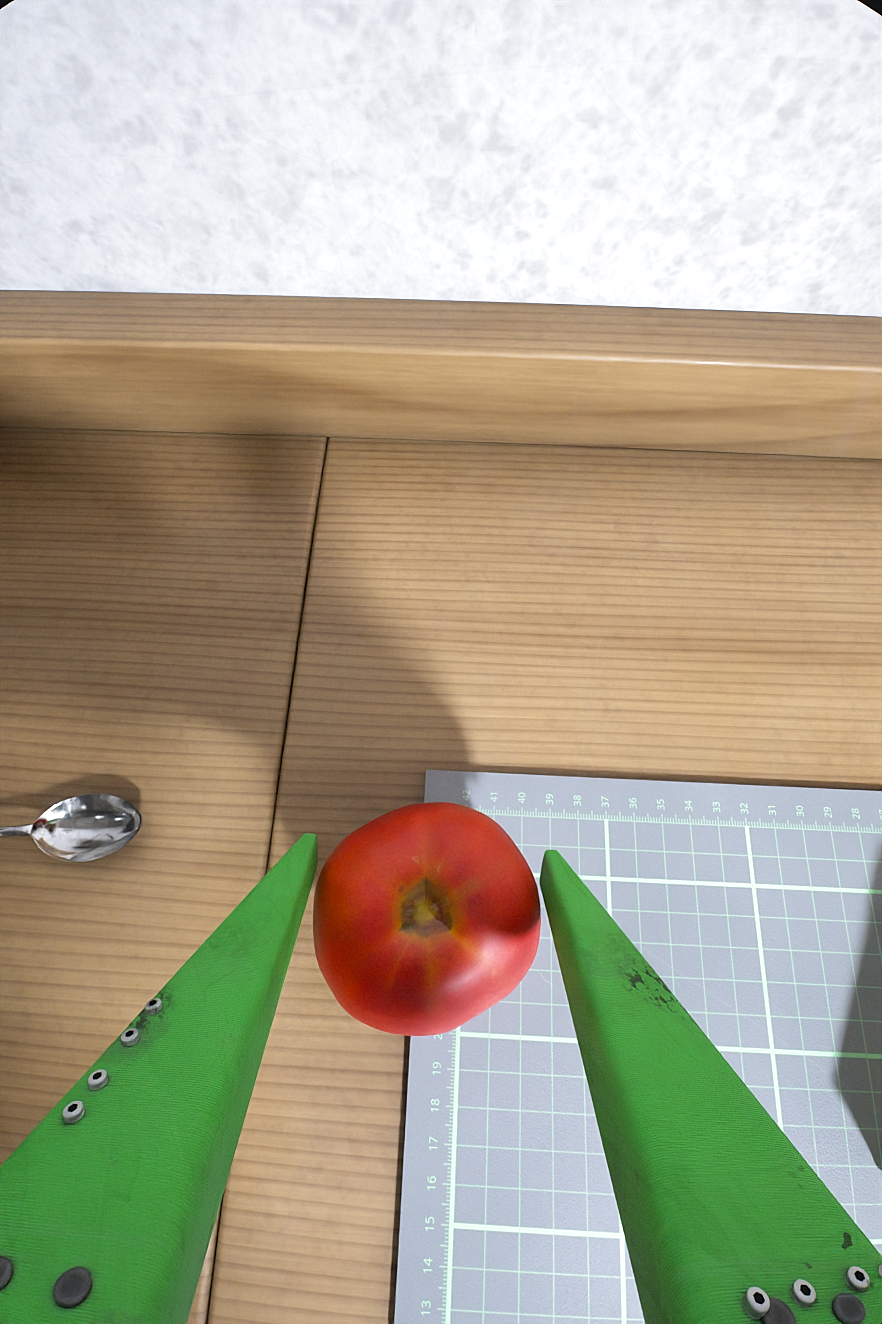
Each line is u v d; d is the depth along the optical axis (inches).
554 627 9.58
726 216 8.07
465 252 8.74
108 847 8.27
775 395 9.41
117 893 8.26
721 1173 3.50
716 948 7.85
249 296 9.44
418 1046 7.50
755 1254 3.10
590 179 7.75
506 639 9.52
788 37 6.26
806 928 7.92
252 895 5.63
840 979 7.71
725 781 8.73
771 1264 3.05
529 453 10.76
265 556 10.07
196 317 9.30
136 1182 3.22
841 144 7.19
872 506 10.33
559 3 6.16
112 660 9.45
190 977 4.62
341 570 9.97
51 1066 7.54
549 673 9.32
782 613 9.64
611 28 6.33
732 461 10.67
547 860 6.65
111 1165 3.29
